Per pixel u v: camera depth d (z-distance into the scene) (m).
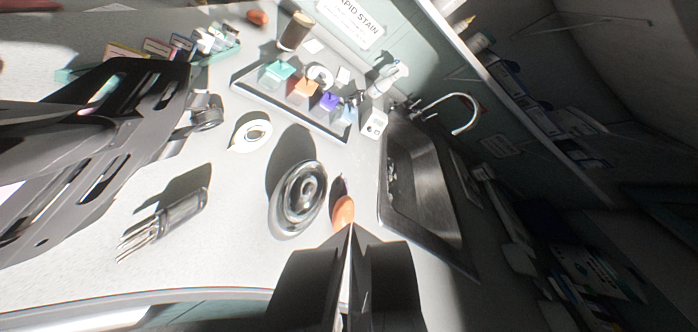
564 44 0.671
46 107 0.134
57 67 0.262
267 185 0.298
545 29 0.642
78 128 0.142
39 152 0.134
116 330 0.554
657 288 1.108
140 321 0.537
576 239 1.020
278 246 0.274
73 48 0.277
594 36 0.579
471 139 1.040
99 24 0.306
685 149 0.792
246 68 0.393
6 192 0.204
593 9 0.505
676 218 0.998
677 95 0.576
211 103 0.314
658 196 1.041
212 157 0.277
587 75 0.738
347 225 0.116
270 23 0.543
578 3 0.522
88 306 0.202
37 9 0.395
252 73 0.389
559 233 1.038
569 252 1.110
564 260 1.109
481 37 0.539
